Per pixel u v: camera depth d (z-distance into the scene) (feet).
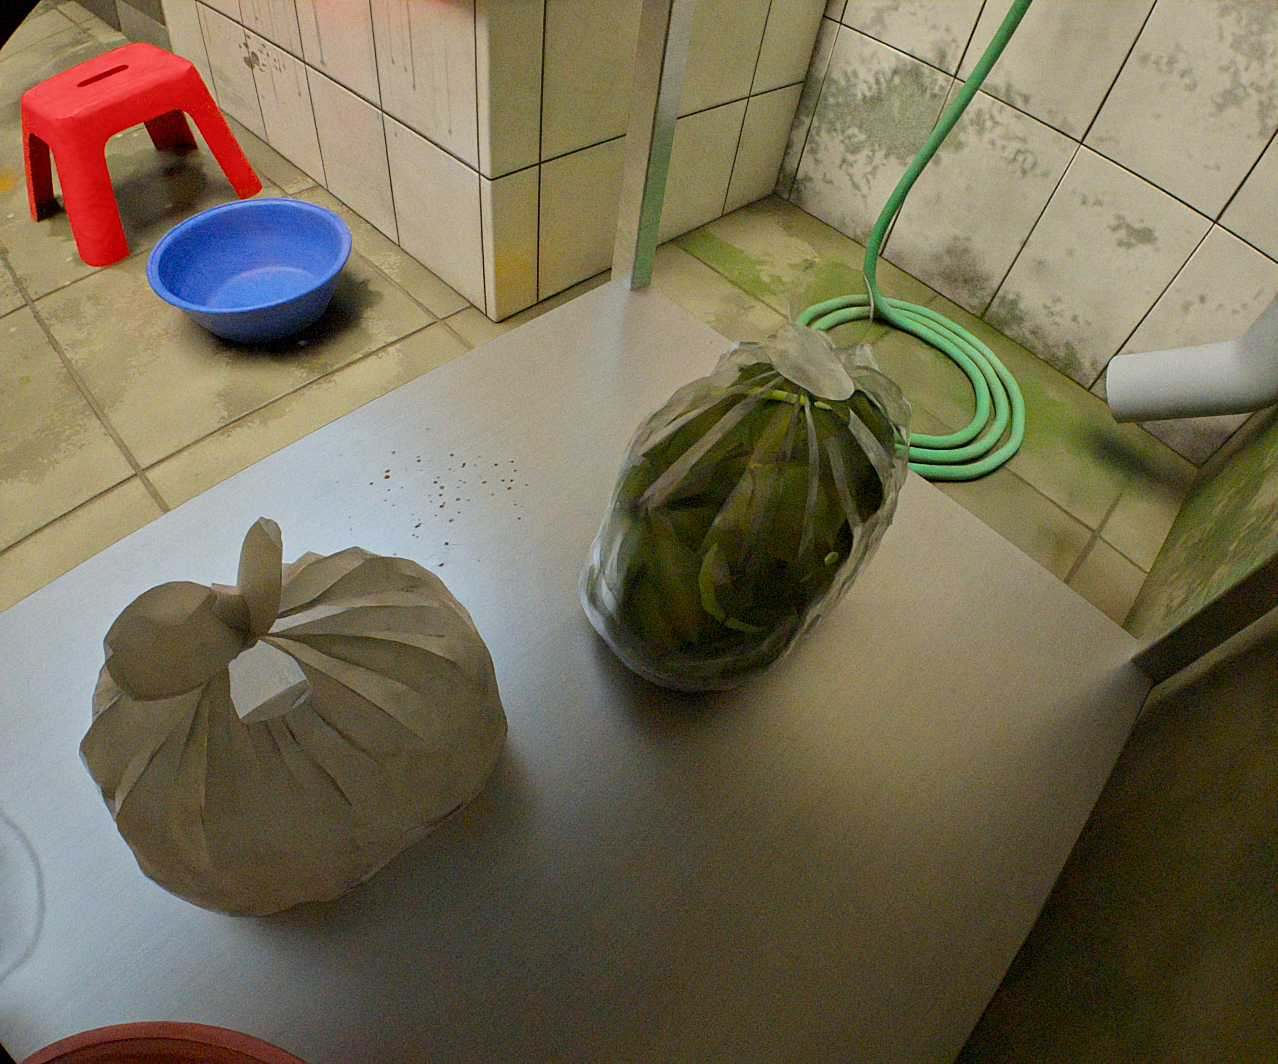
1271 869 0.920
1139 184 2.769
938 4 2.893
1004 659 1.652
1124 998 1.010
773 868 1.307
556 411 1.894
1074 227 3.059
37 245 2.966
